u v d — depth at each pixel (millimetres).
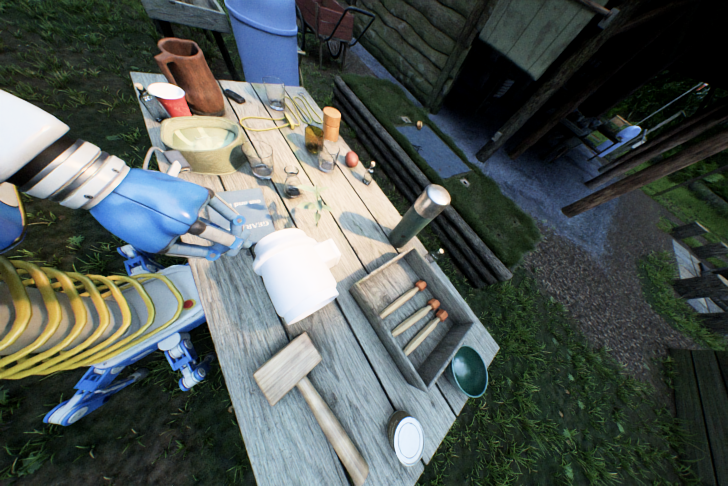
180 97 521
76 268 874
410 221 514
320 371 403
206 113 635
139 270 753
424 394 447
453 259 1721
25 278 789
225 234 222
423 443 366
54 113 1191
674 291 3007
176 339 684
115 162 156
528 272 1995
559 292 1998
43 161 126
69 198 141
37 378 695
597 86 2543
